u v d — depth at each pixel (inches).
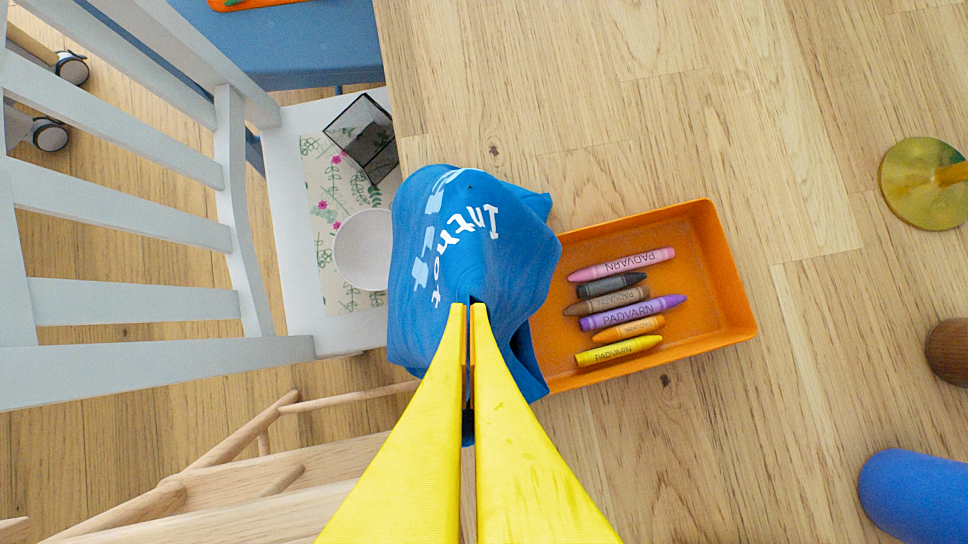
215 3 27.65
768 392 13.92
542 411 13.61
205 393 41.09
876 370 14.13
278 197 25.90
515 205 8.73
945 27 16.21
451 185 8.19
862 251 14.75
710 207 13.50
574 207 14.68
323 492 13.78
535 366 12.02
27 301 11.21
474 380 4.24
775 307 14.36
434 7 15.69
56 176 13.07
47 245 42.77
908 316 14.45
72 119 13.99
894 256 14.76
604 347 13.54
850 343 14.25
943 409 14.01
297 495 13.78
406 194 13.17
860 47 15.97
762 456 13.60
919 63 15.94
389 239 25.30
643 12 15.92
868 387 14.04
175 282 42.59
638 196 14.81
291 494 13.87
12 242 11.31
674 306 13.80
